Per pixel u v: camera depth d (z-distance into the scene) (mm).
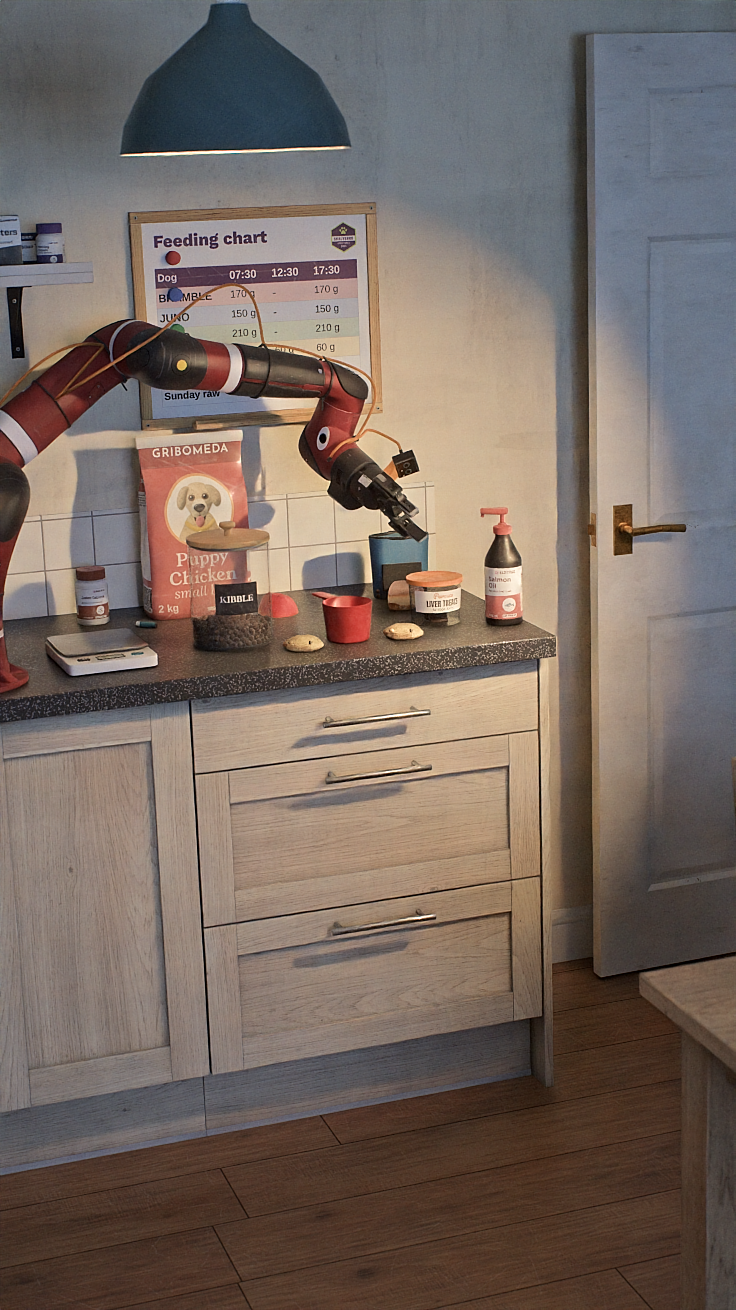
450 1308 3181
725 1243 2559
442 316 4126
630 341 4117
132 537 4003
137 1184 3603
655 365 4156
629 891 4398
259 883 3637
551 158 4130
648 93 4020
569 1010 4272
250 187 3938
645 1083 3926
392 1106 3866
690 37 4023
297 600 4043
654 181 4061
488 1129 3762
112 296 3895
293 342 4023
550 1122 3781
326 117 2624
